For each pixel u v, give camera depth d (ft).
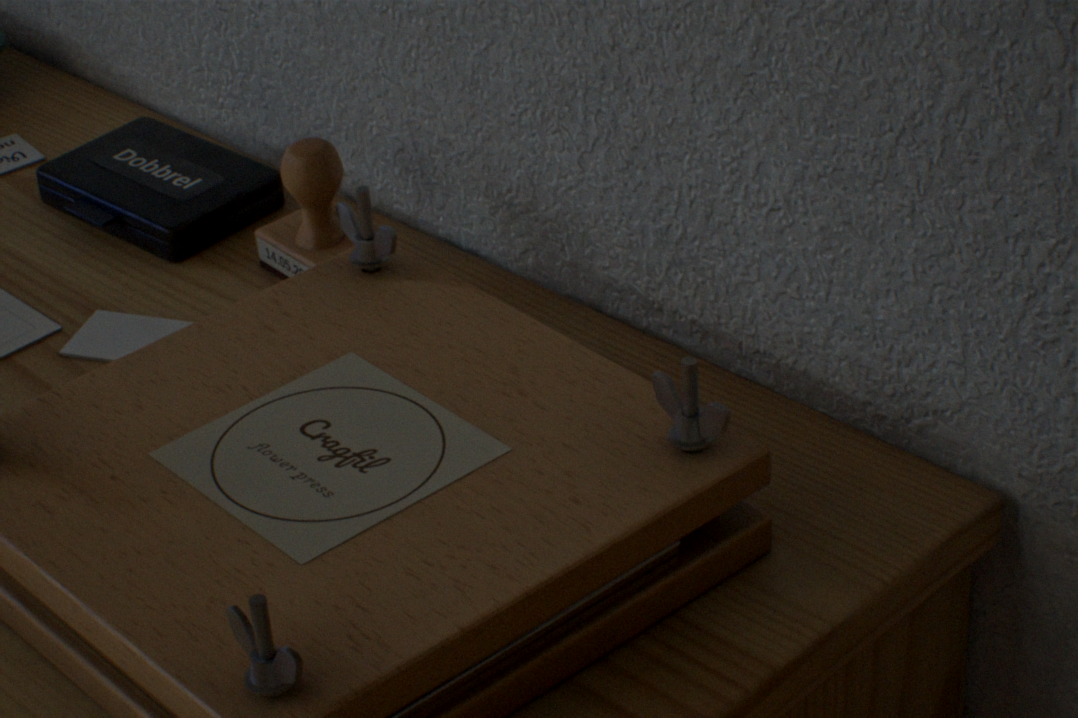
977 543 3.045
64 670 2.851
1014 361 2.976
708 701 2.751
